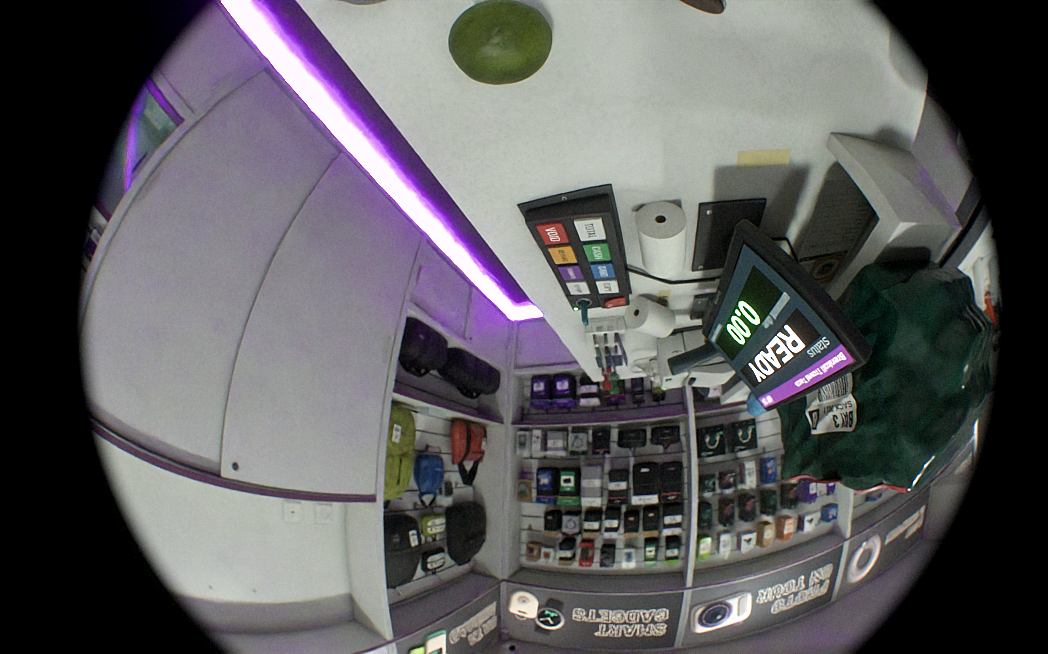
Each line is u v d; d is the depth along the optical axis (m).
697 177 0.275
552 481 1.757
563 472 1.764
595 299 0.482
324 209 0.827
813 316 0.176
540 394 2.042
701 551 1.206
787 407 0.349
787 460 0.314
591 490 1.643
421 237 1.394
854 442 0.166
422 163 1.124
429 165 0.276
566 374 2.147
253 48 0.296
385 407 1.026
